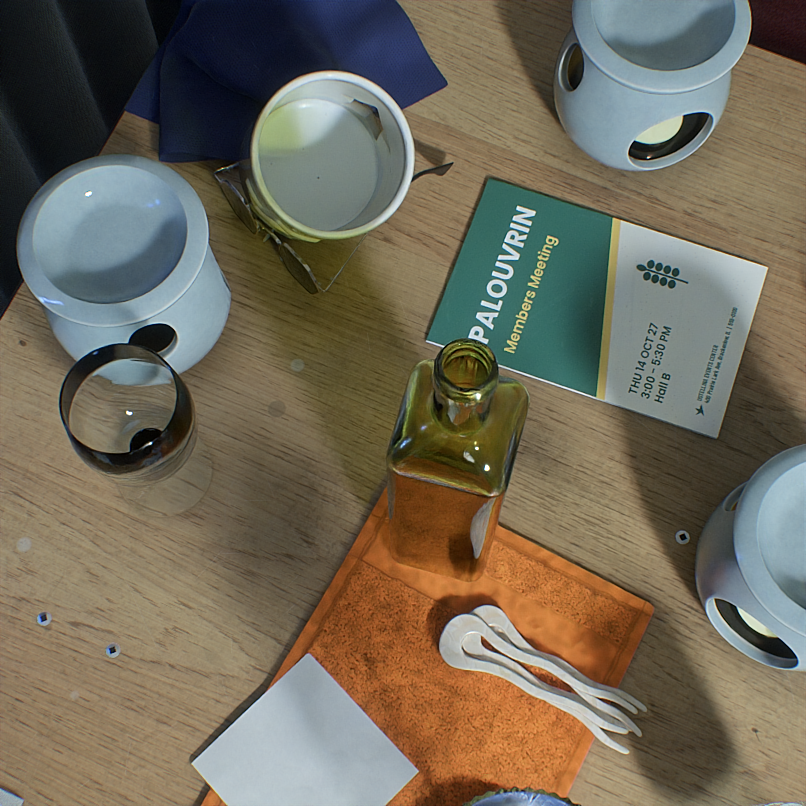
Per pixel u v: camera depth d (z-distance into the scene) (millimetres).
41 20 1334
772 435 893
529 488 880
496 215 946
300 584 858
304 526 871
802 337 917
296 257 883
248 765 814
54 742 823
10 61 1350
